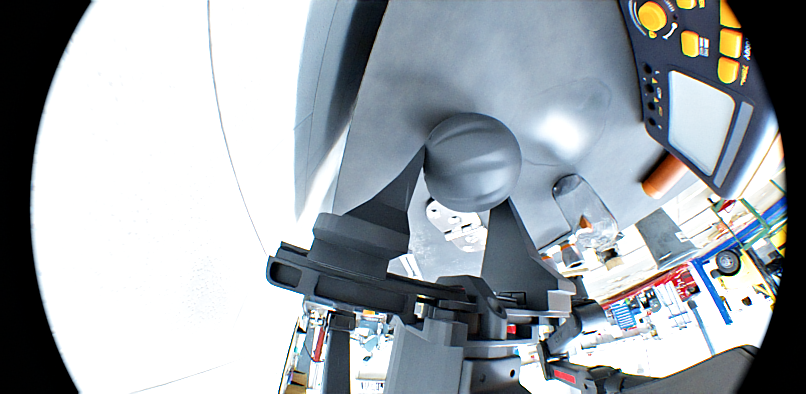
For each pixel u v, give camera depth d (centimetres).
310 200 56.6
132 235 5.6
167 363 8.0
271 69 13.8
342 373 27.7
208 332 14.7
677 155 7.8
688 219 161.2
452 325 5.0
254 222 22.6
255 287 28.6
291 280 6.3
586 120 11.8
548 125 12.7
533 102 11.6
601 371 22.6
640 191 16.6
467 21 8.4
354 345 478.5
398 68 10.8
